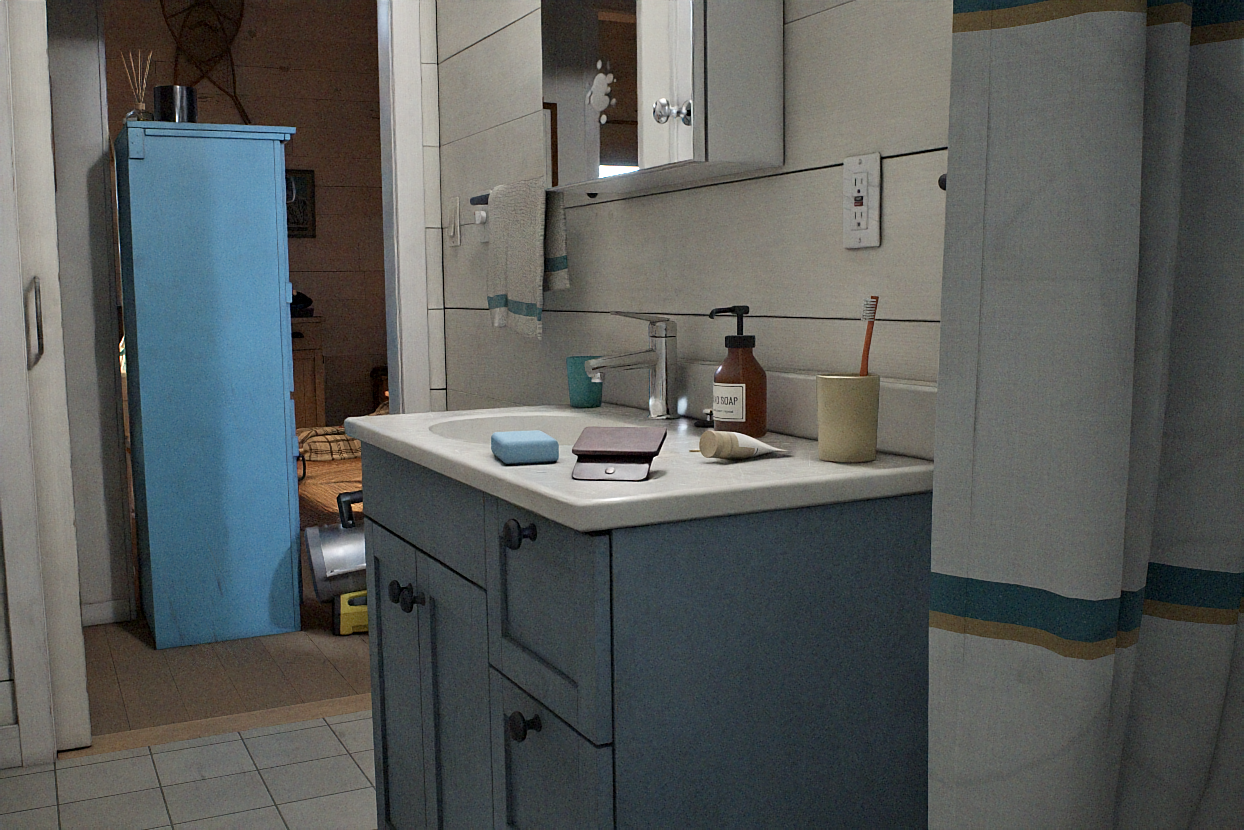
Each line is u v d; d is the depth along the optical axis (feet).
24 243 8.331
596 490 3.931
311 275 27.231
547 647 4.268
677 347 6.301
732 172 5.609
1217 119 2.490
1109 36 2.203
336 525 11.885
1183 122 2.338
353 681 10.442
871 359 4.871
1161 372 2.369
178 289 11.180
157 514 11.285
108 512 12.255
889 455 4.649
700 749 4.055
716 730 4.077
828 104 5.007
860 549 4.287
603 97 5.820
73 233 11.851
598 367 5.857
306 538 11.688
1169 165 2.316
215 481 11.503
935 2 4.387
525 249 7.262
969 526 2.522
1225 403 2.548
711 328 5.981
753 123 5.222
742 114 5.192
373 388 27.971
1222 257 2.514
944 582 2.569
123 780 8.266
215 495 11.515
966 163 2.446
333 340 27.604
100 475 12.186
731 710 4.098
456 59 9.072
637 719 3.930
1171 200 2.319
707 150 5.138
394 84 9.271
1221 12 2.458
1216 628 2.638
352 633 11.926
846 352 5.016
